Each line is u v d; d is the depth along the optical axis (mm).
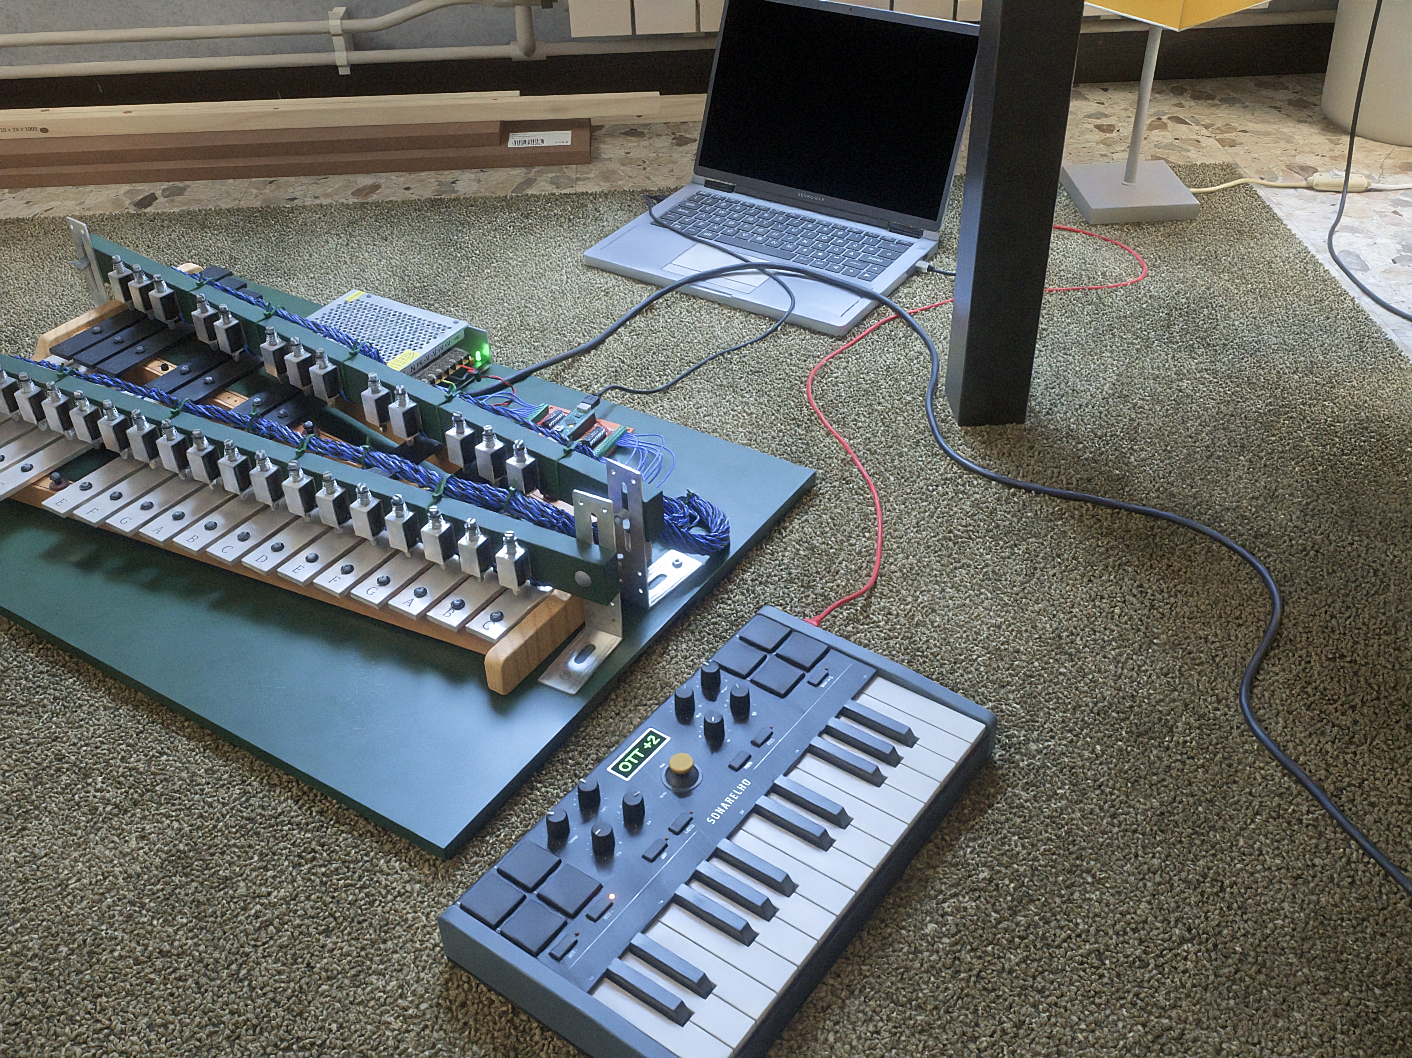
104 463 1153
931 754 843
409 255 1485
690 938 741
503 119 1731
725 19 1536
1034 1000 748
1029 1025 735
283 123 1723
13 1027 747
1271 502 1101
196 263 1484
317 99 1739
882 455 1164
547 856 779
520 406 1209
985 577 1034
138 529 1028
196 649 965
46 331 1369
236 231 1548
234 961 781
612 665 942
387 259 1482
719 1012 705
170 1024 750
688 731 858
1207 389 1237
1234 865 818
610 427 1172
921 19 1423
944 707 875
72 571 1038
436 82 1837
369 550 995
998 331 1140
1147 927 785
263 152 1700
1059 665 955
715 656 912
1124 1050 722
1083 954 770
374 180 1682
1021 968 763
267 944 790
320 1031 744
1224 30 1856
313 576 976
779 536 1082
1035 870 819
